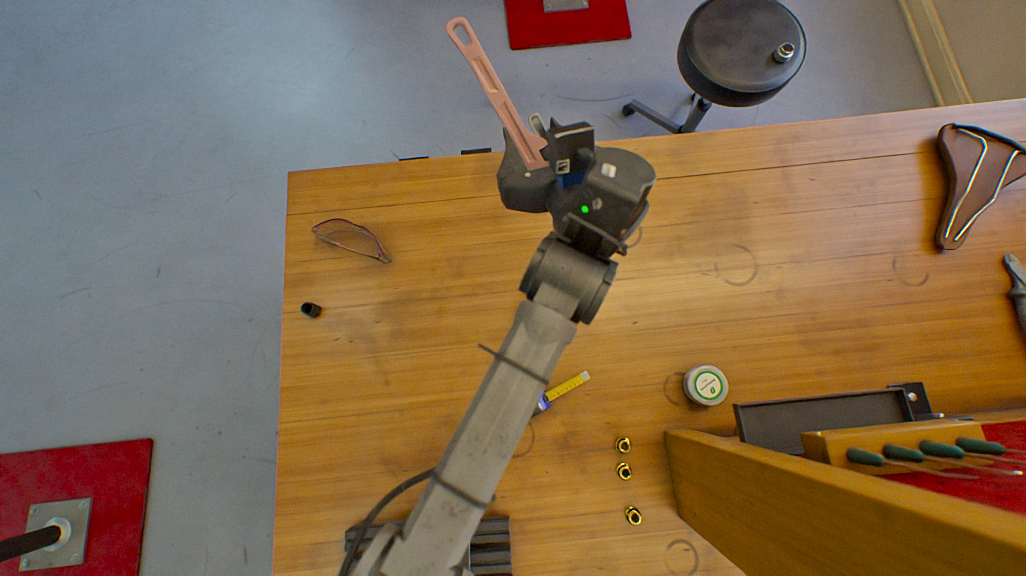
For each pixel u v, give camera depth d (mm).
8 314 1687
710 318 773
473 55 504
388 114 1880
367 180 847
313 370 760
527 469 716
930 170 836
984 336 759
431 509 306
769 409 605
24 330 1671
